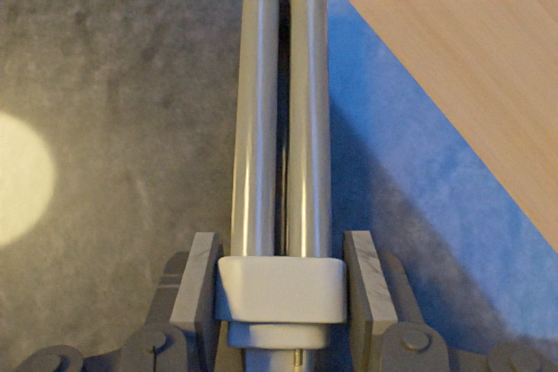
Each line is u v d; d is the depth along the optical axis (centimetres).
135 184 14.7
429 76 16.1
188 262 11.0
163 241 14.4
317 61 12.9
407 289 10.6
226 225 14.5
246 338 10.7
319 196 11.8
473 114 15.8
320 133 12.3
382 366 8.0
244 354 11.8
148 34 15.9
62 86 15.4
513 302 14.2
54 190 14.6
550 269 14.5
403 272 11.1
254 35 13.1
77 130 15.1
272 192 12.1
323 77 12.9
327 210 11.9
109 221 14.5
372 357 9.3
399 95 15.6
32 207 14.5
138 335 8.7
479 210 14.8
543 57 16.4
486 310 14.1
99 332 13.7
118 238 14.4
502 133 15.7
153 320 9.8
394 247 14.5
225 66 15.7
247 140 12.2
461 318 14.1
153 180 14.8
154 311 10.1
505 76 16.2
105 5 16.1
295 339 10.7
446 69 16.2
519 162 15.5
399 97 15.6
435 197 14.9
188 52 15.8
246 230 11.5
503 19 16.7
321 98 12.7
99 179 14.8
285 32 16.1
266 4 13.4
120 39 15.9
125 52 15.7
